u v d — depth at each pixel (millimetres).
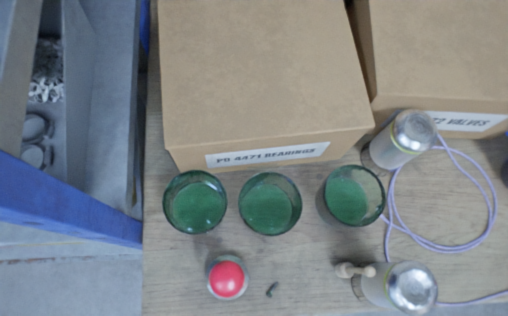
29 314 1196
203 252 496
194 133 402
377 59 442
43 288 1223
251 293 482
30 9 250
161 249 495
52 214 266
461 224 523
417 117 435
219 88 420
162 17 447
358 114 418
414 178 542
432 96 430
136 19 570
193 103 413
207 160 462
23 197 228
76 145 451
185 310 472
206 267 490
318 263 498
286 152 473
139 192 713
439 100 443
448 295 492
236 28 447
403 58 444
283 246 503
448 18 466
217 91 419
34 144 486
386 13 464
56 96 502
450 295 492
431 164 550
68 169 421
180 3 455
